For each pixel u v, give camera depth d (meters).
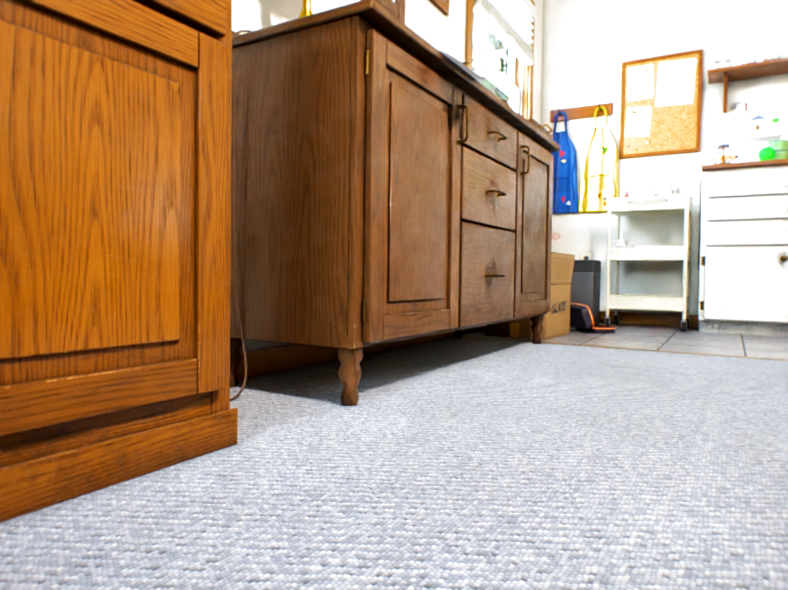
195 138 0.864
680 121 3.454
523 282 2.132
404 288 1.356
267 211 1.332
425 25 2.421
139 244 0.780
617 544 0.617
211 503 0.711
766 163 2.885
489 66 3.178
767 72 3.175
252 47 1.347
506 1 3.150
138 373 0.781
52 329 0.683
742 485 0.799
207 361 0.884
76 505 0.700
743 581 0.544
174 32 0.817
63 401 0.694
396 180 1.311
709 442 1.008
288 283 1.303
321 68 1.244
